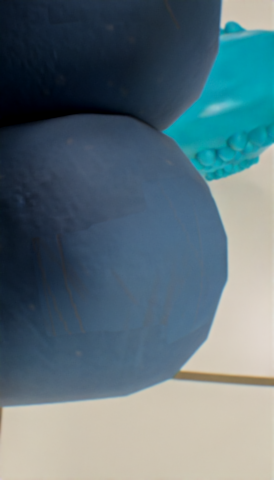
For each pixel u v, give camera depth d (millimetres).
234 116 53
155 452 143
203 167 60
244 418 139
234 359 142
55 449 149
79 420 148
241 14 150
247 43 54
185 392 143
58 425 149
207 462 140
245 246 144
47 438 150
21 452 151
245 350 141
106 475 145
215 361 143
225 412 141
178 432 143
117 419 146
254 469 137
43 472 149
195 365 144
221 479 139
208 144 56
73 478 147
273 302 141
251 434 139
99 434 147
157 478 142
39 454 149
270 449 137
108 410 147
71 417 149
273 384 139
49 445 149
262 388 139
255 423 139
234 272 144
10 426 152
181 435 142
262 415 139
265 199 144
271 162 145
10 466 151
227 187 147
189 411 143
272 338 140
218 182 147
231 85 53
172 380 144
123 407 146
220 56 54
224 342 143
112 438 146
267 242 143
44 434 150
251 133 56
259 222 144
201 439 141
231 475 138
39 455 149
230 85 53
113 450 146
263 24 148
